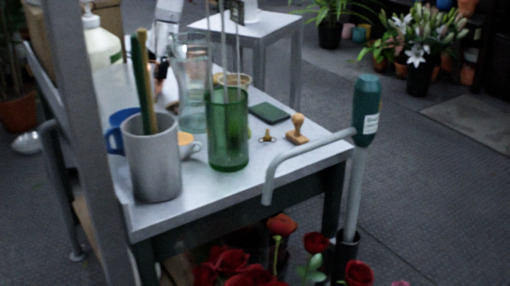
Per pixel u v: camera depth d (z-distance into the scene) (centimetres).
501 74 322.9
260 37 174.9
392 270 188.4
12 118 295.9
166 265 175.8
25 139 296.0
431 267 187.9
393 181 243.9
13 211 228.5
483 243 198.7
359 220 216.9
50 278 188.0
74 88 67.6
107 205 80.0
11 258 198.2
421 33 298.8
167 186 90.6
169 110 127.5
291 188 111.4
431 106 323.6
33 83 383.7
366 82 93.5
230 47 445.7
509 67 312.1
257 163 104.5
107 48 124.2
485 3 347.7
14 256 199.4
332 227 122.0
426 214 218.7
